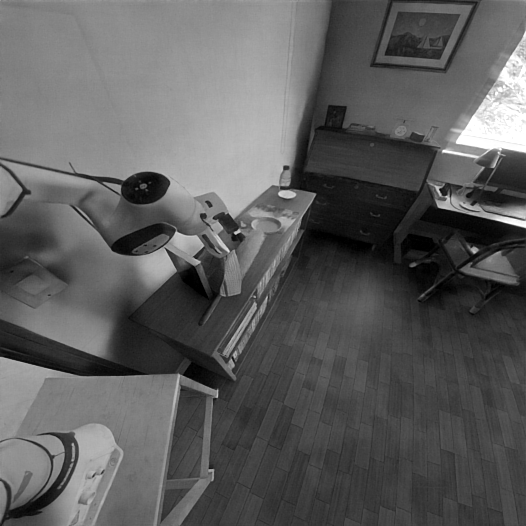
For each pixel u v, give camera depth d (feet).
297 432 3.229
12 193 0.740
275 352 4.243
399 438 3.165
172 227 1.193
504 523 2.344
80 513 1.068
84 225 1.435
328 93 5.235
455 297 5.435
